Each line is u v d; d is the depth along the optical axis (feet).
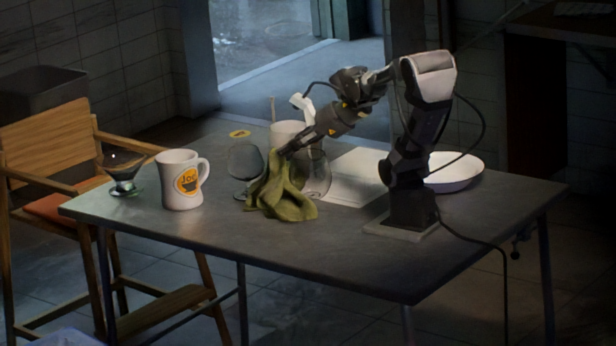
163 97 18.058
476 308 12.663
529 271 13.283
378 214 9.330
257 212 9.510
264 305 13.042
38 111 15.116
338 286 8.497
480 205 9.338
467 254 8.643
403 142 8.642
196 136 17.514
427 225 8.959
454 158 9.891
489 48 14.903
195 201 9.639
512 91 13.420
